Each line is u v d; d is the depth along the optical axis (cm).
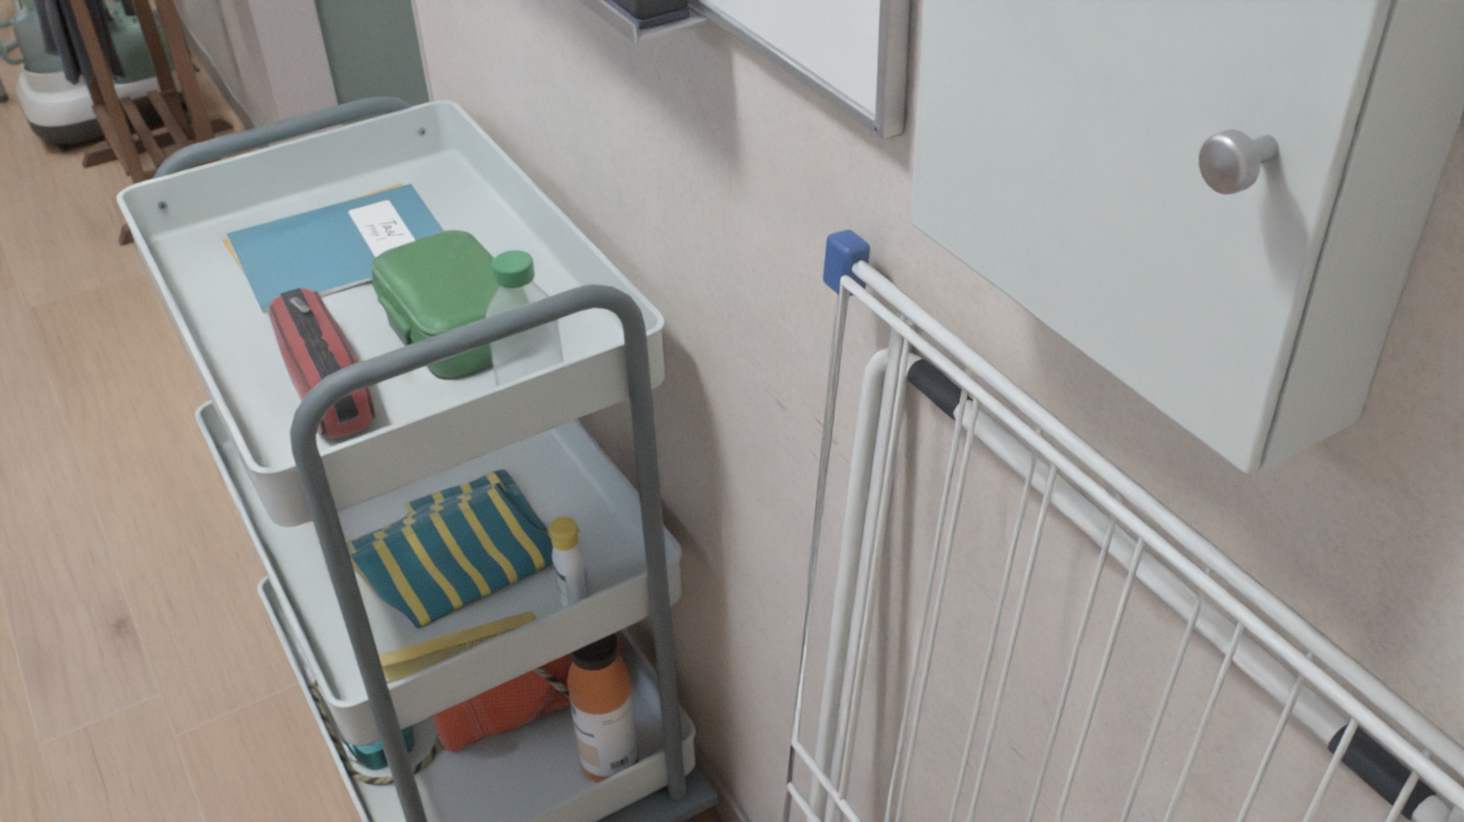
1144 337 63.8
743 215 112.5
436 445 120.7
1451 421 59.5
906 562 109.0
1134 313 63.9
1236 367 59.3
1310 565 70.0
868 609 102.4
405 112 160.9
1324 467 66.8
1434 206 56.5
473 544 156.1
